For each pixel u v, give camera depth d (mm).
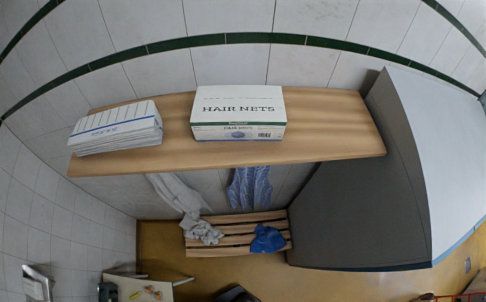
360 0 309
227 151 424
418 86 429
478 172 377
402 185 416
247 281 1755
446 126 402
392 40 400
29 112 354
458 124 419
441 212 318
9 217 297
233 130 402
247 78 516
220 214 1859
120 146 397
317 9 343
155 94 507
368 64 487
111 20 273
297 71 510
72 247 793
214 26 365
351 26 378
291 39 417
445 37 337
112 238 1327
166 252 1812
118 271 1277
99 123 363
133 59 386
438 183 339
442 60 425
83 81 381
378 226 514
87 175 373
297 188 1410
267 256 1895
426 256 304
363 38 407
